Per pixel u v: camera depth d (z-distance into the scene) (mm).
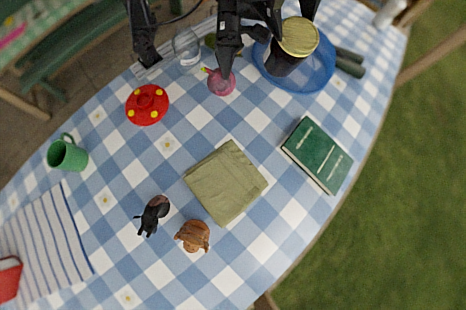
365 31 579
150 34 387
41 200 409
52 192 417
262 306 598
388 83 472
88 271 340
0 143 1376
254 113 461
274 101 470
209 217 379
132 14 304
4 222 387
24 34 781
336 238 915
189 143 444
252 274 325
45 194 415
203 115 468
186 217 382
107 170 433
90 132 476
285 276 872
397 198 959
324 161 376
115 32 1762
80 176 431
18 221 388
